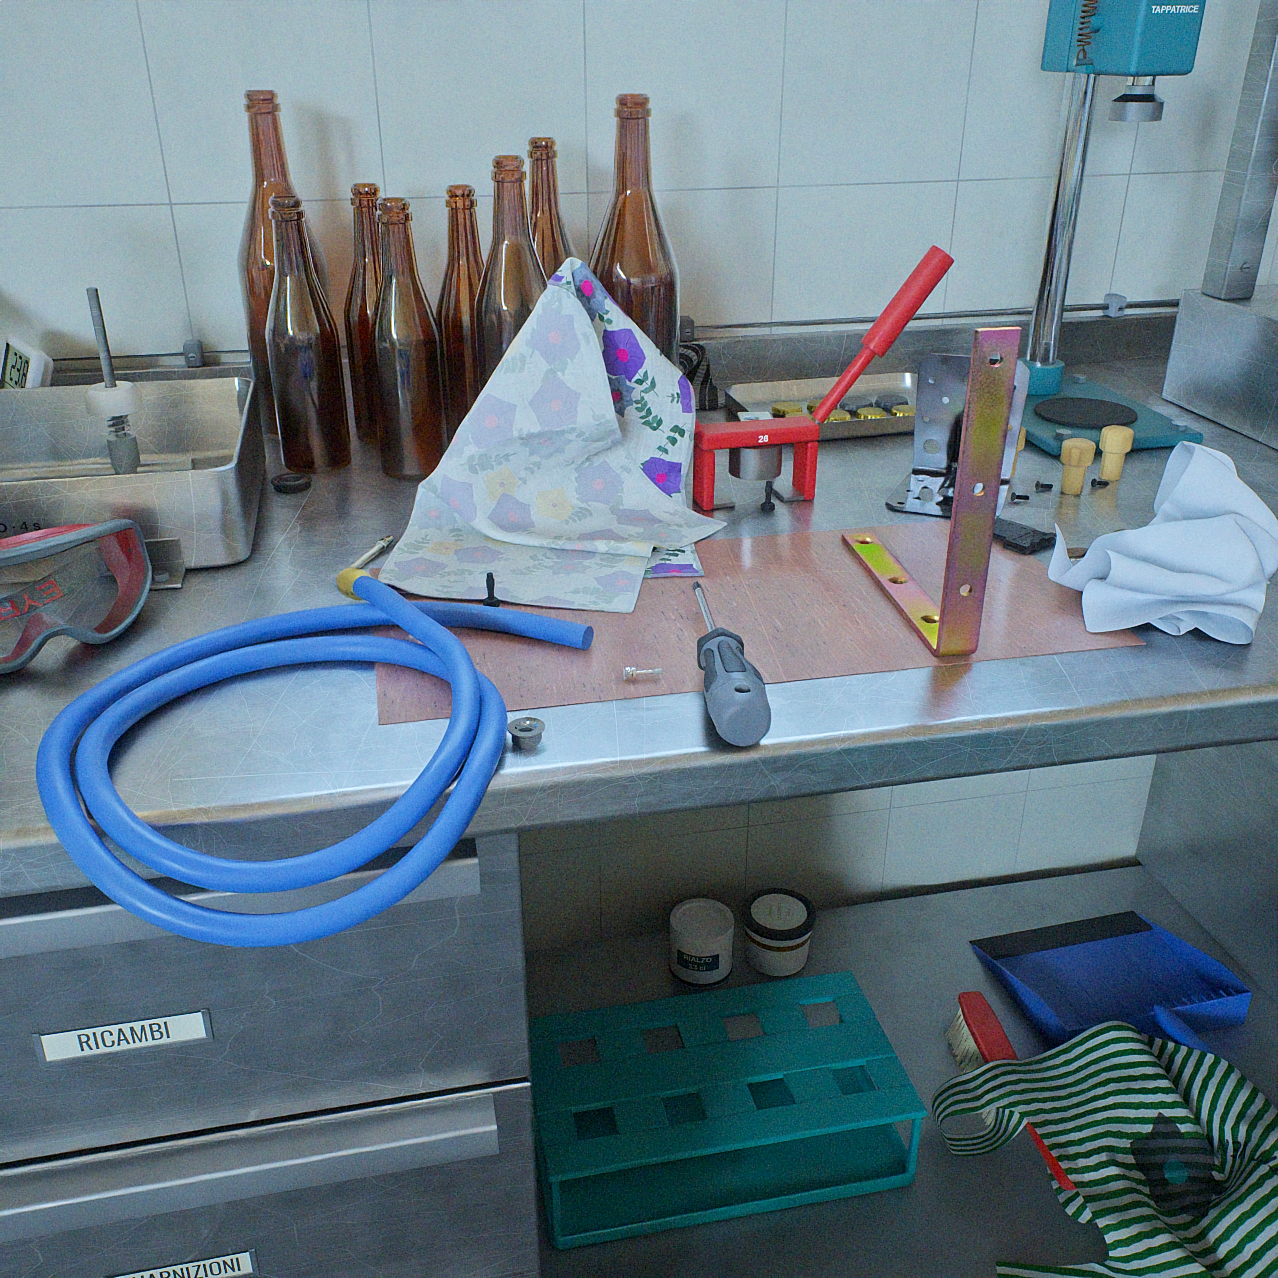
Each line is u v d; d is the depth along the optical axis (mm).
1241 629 805
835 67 1255
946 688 742
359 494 1050
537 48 1191
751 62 1236
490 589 839
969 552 740
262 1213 790
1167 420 1187
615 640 800
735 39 1224
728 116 1254
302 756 677
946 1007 1518
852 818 1682
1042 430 1161
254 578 893
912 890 1761
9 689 746
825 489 1057
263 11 1133
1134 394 1315
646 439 980
